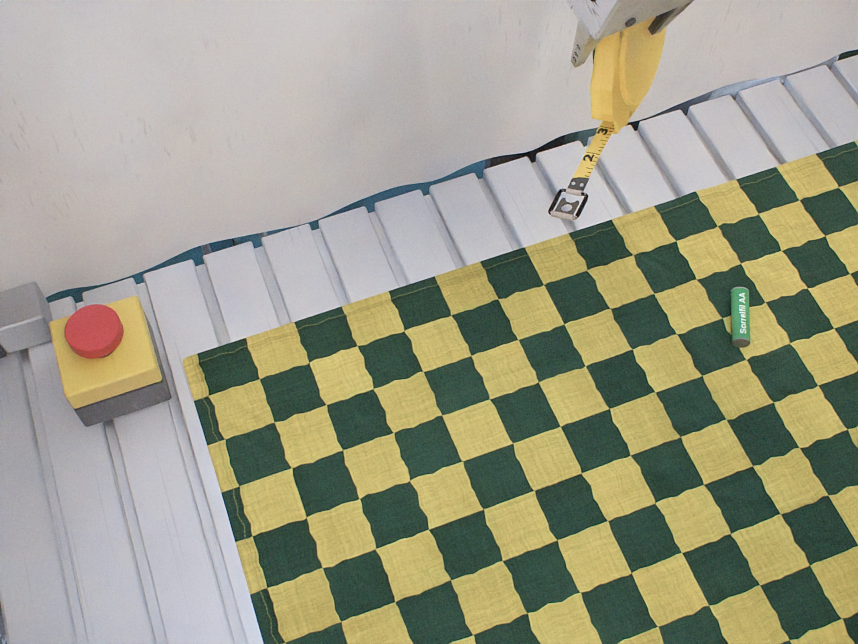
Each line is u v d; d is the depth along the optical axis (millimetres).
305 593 739
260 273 879
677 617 729
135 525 779
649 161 937
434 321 853
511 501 773
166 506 774
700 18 879
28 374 845
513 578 744
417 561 751
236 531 763
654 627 725
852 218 903
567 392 819
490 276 875
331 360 835
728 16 896
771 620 727
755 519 765
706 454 791
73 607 748
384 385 823
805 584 740
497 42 821
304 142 821
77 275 859
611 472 784
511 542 757
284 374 829
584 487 778
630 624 727
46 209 783
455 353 837
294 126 801
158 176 804
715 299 862
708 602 734
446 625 727
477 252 888
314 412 812
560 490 777
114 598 739
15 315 817
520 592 738
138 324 792
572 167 935
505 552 753
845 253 884
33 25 645
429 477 783
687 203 911
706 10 874
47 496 785
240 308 861
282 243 894
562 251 887
